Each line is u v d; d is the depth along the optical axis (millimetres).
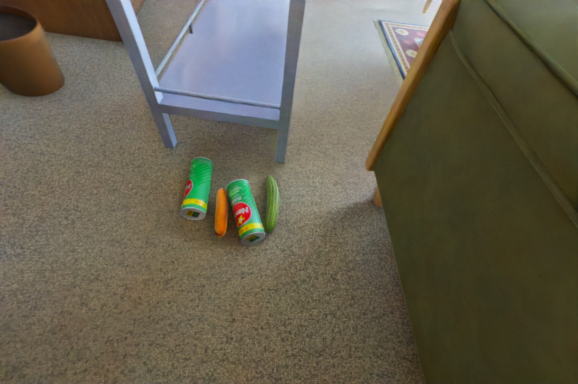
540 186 312
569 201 272
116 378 560
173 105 765
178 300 654
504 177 357
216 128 985
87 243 700
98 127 915
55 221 721
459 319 427
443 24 486
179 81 826
